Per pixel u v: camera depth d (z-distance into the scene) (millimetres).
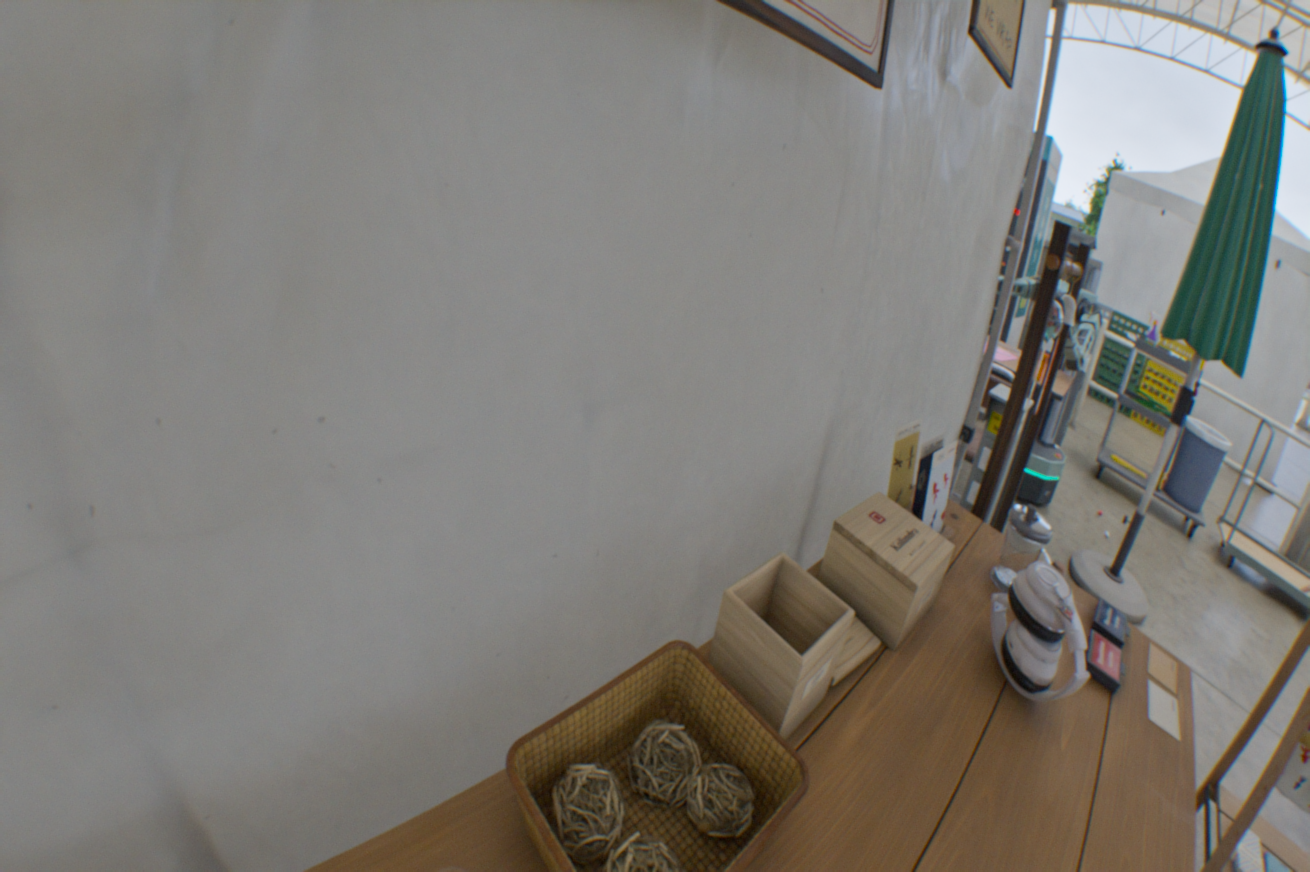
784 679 453
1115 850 374
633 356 531
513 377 460
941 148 907
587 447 530
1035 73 1100
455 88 351
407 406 417
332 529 408
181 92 270
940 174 916
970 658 600
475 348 431
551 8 363
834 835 411
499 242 410
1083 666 470
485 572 511
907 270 931
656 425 591
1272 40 1096
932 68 774
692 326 579
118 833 321
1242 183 1298
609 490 574
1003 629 609
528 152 397
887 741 496
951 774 462
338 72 282
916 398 1179
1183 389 1673
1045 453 2621
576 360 493
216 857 393
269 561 370
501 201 399
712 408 662
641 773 422
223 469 315
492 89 363
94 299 257
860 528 651
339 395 378
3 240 188
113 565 298
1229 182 1349
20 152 182
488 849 372
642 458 594
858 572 638
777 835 410
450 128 360
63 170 210
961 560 778
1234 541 2379
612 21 395
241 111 265
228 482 321
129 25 217
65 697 280
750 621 479
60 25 176
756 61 515
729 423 697
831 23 451
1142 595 1910
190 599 325
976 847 396
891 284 894
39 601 257
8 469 224
